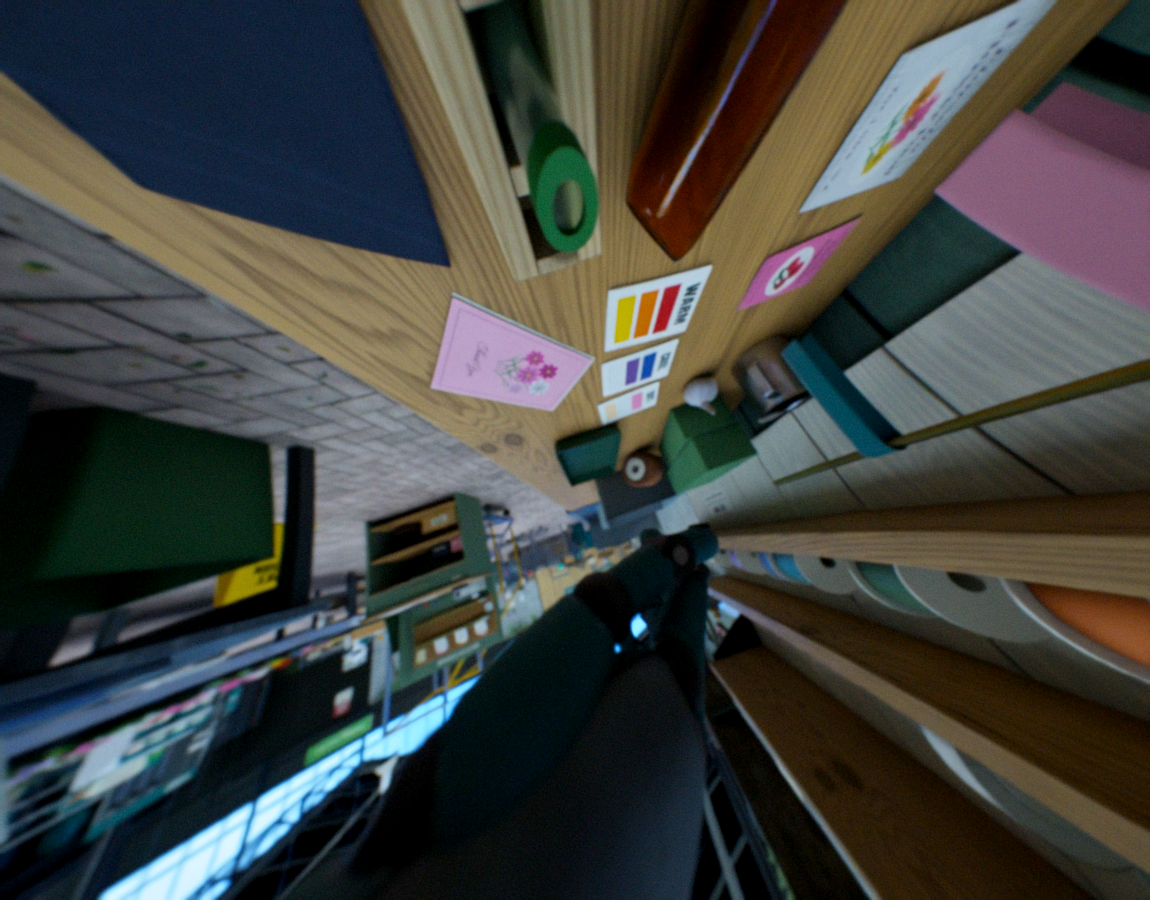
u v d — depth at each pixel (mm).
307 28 118
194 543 1108
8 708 843
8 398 983
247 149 133
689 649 78
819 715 671
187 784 10584
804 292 340
